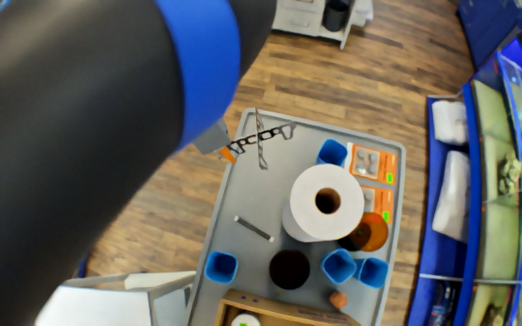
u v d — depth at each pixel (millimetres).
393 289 1243
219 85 94
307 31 1655
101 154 57
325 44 1761
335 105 1599
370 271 547
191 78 78
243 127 691
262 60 1735
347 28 1538
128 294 549
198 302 568
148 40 61
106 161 59
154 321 550
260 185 647
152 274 1152
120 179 67
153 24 62
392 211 607
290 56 1736
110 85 55
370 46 1746
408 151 1481
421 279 1202
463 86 1293
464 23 1701
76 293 549
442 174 1374
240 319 483
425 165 1446
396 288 1243
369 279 529
